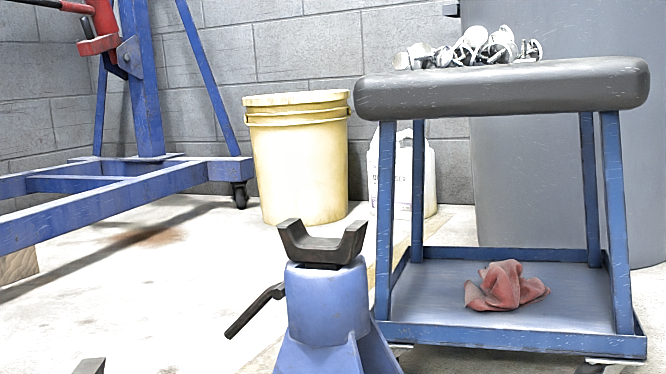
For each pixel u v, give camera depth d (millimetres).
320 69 1931
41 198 2205
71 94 2311
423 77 706
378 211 774
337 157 1684
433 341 764
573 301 859
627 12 1048
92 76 2398
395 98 716
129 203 1564
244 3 2013
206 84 1957
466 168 1774
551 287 917
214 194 2237
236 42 2058
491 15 1165
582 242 1156
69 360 953
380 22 1807
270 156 1654
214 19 2081
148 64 2001
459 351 889
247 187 2160
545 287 907
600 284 915
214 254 1478
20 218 1242
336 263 521
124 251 1563
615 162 682
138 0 1955
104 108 2197
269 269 1332
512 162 1196
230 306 1131
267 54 2011
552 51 1094
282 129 1617
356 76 1878
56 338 1042
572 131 1113
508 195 1222
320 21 1897
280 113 1599
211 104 2160
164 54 2214
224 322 1058
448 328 754
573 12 1064
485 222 1312
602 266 992
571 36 1074
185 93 2205
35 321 1126
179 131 2255
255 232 1660
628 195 1127
